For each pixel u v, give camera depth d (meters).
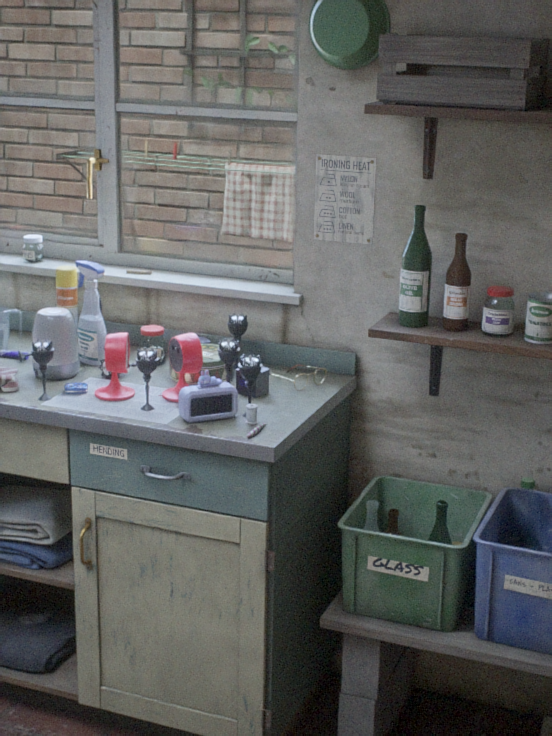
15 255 3.496
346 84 2.906
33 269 3.360
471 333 2.832
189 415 2.691
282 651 2.845
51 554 3.042
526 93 2.540
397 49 2.613
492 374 2.967
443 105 2.662
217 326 3.222
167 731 3.027
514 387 2.955
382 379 3.082
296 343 3.147
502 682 3.191
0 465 2.899
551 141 2.760
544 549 2.997
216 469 2.670
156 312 3.282
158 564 2.810
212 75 4.741
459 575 2.757
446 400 3.032
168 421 2.715
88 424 2.737
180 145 4.884
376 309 3.036
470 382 2.994
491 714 3.178
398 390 3.074
